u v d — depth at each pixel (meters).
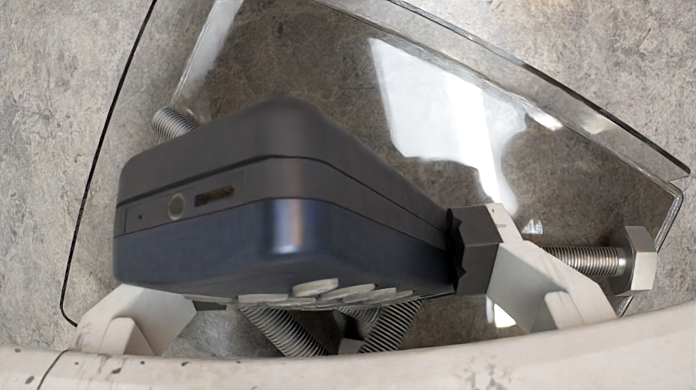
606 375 0.051
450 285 0.102
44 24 0.250
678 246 0.228
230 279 0.051
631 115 0.221
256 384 0.054
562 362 0.054
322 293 0.067
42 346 0.290
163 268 0.052
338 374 0.056
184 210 0.053
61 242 0.272
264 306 0.083
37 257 0.277
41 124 0.261
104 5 0.244
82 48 0.249
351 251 0.053
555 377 0.052
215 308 0.098
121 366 0.056
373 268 0.059
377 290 0.073
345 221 0.053
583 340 0.057
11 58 0.257
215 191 0.051
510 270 0.088
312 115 0.052
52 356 0.057
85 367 0.056
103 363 0.057
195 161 0.054
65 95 0.255
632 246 0.197
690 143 0.218
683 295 0.232
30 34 0.252
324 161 0.051
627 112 0.221
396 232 0.070
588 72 0.221
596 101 0.222
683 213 0.225
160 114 0.228
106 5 0.243
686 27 0.208
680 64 0.212
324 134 0.053
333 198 0.051
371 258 0.058
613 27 0.215
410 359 0.058
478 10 0.223
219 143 0.053
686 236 0.226
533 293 0.084
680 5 0.207
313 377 0.055
